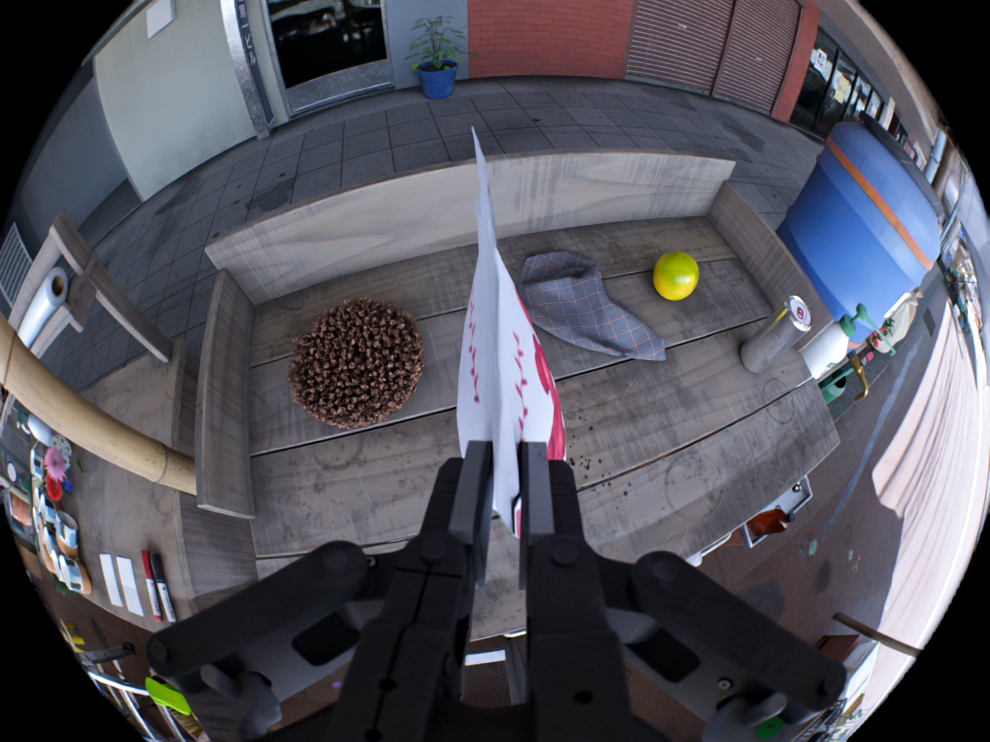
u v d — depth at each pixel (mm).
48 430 344
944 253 2312
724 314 538
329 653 51
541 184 511
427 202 485
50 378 109
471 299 141
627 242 605
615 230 619
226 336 419
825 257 490
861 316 396
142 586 290
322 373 441
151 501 375
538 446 96
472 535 68
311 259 501
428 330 511
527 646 57
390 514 395
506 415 86
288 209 414
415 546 62
